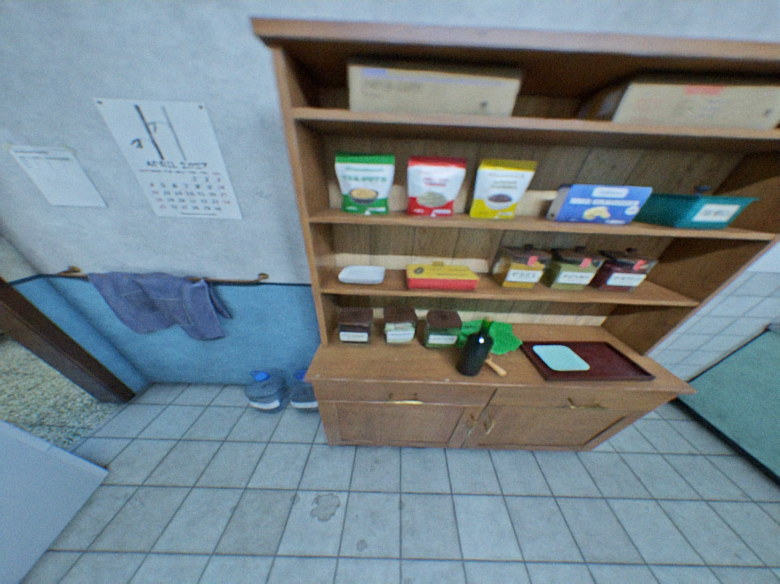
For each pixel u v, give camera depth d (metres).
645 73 0.458
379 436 1.061
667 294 0.795
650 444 1.232
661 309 0.852
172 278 0.897
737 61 0.404
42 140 0.686
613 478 1.081
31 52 0.574
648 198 0.696
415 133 0.575
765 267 0.903
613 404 0.846
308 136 0.557
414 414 0.928
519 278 0.755
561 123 0.470
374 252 0.879
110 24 0.544
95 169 0.732
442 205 0.651
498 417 0.934
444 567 0.812
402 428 1.007
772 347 1.085
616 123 0.469
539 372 0.802
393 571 0.800
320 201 0.678
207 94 0.618
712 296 0.726
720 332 1.126
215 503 0.946
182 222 0.833
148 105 0.633
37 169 0.733
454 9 0.523
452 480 1.050
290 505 0.949
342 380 0.749
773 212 0.615
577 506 0.981
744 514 0.978
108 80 0.604
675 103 0.467
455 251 0.873
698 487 1.061
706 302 0.741
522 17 0.529
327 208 0.750
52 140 0.686
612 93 0.495
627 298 0.754
